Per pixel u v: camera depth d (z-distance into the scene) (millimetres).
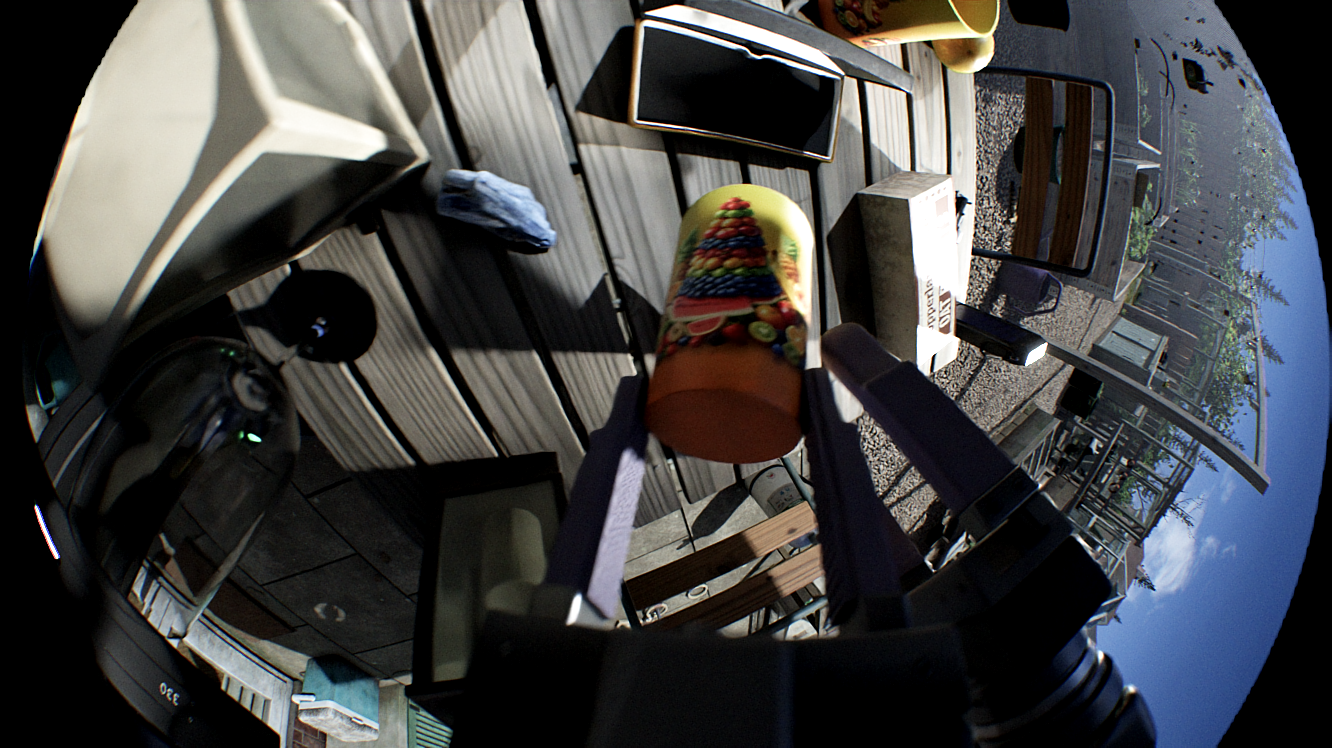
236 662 909
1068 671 78
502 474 301
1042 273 1515
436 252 229
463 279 244
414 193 207
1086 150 429
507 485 295
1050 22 890
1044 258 1724
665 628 557
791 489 1351
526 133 218
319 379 228
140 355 242
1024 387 2630
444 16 163
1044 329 2355
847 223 340
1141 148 1238
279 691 1068
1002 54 1128
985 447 112
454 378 281
